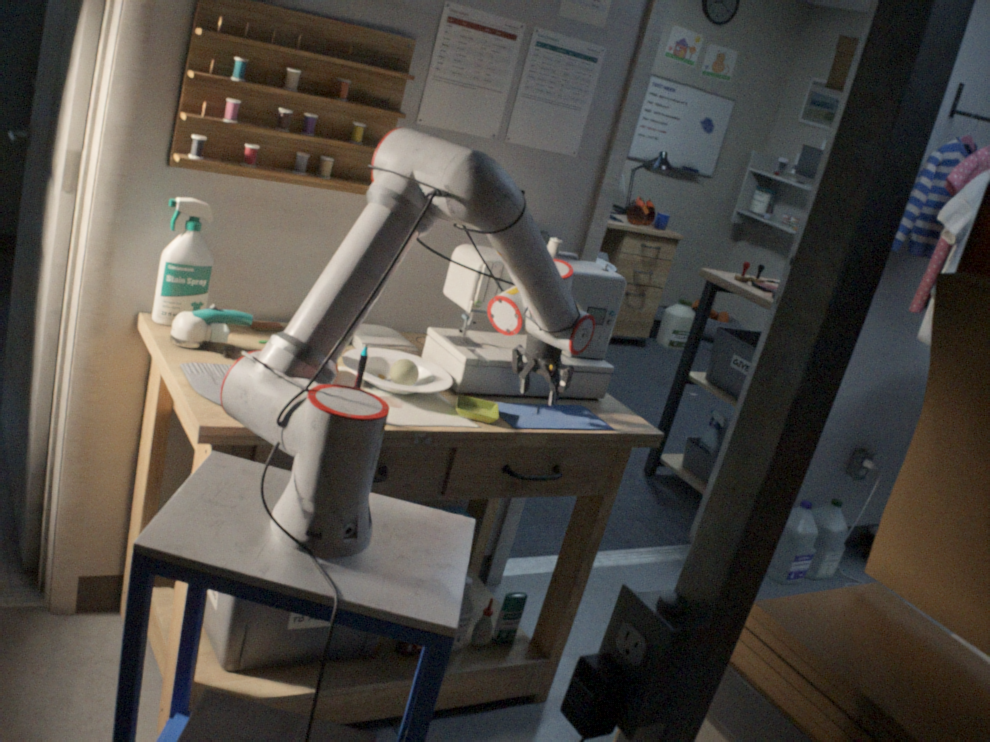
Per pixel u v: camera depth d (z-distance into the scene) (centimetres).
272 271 211.6
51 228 204.6
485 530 260.0
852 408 340.9
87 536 214.5
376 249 142.0
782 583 331.4
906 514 95.1
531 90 224.8
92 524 214.0
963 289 83.6
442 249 230.7
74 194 198.5
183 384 169.3
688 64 612.5
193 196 196.0
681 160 640.0
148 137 186.6
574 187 242.3
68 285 197.9
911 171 68.0
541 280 155.6
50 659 202.2
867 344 330.1
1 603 214.3
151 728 191.7
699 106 629.0
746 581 78.3
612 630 80.4
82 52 187.8
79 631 214.0
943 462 91.4
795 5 636.3
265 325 209.0
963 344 86.0
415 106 212.3
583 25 224.6
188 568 124.6
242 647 193.2
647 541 338.3
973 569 88.3
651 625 76.4
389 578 132.3
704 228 676.9
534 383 208.9
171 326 195.6
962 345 86.2
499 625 229.6
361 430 129.3
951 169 296.9
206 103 185.6
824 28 632.6
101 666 205.1
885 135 65.6
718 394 369.7
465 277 198.7
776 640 89.4
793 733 85.7
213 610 198.4
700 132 638.3
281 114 193.4
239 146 195.0
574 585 223.1
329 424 128.4
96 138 184.8
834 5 616.9
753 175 658.3
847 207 68.3
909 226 297.0
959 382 88.4
